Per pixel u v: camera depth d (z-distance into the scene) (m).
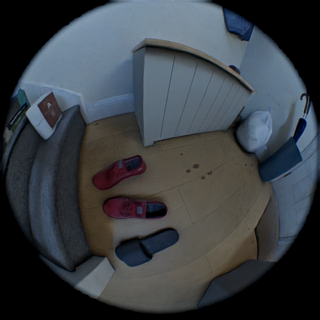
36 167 0.127
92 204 0.284
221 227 0.279
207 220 0.304
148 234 0.261
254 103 0.470
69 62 0.134
